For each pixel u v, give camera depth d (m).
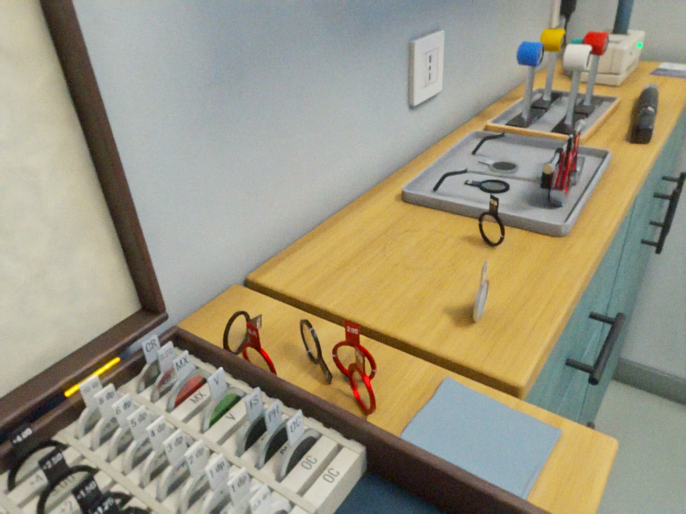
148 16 0.394
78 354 0.380
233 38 0.464
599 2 1.200
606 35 0.850
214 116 0.470
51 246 0.351
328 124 0.607
